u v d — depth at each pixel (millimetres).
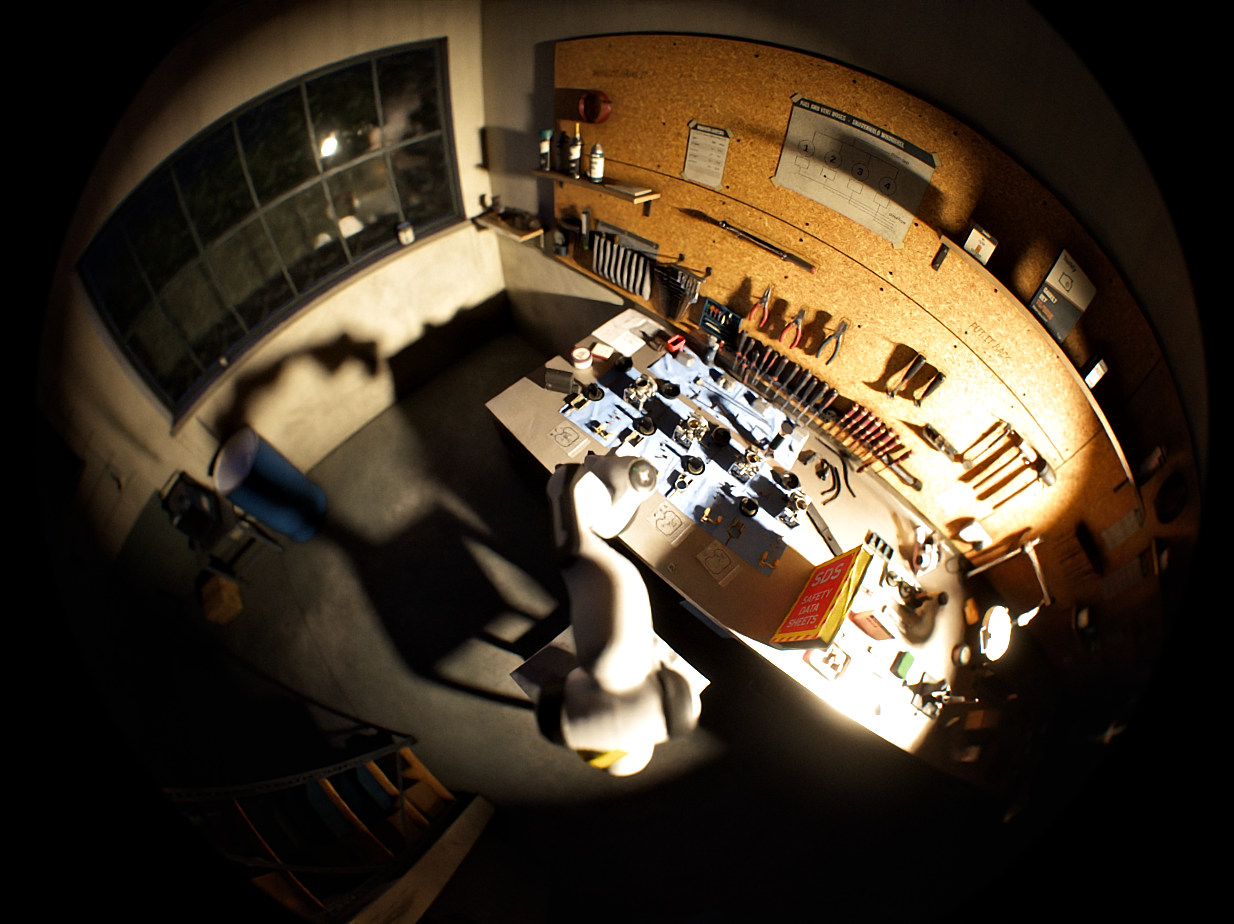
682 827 904
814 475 1174
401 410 2263
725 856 740
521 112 1236
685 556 983
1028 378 495
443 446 2128
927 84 298
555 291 2054
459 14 741
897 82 356
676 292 1343
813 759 1105
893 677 715
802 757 1124
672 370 1415
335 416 1903
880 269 740
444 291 2102
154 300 455
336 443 2015
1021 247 358
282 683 988
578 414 1252
